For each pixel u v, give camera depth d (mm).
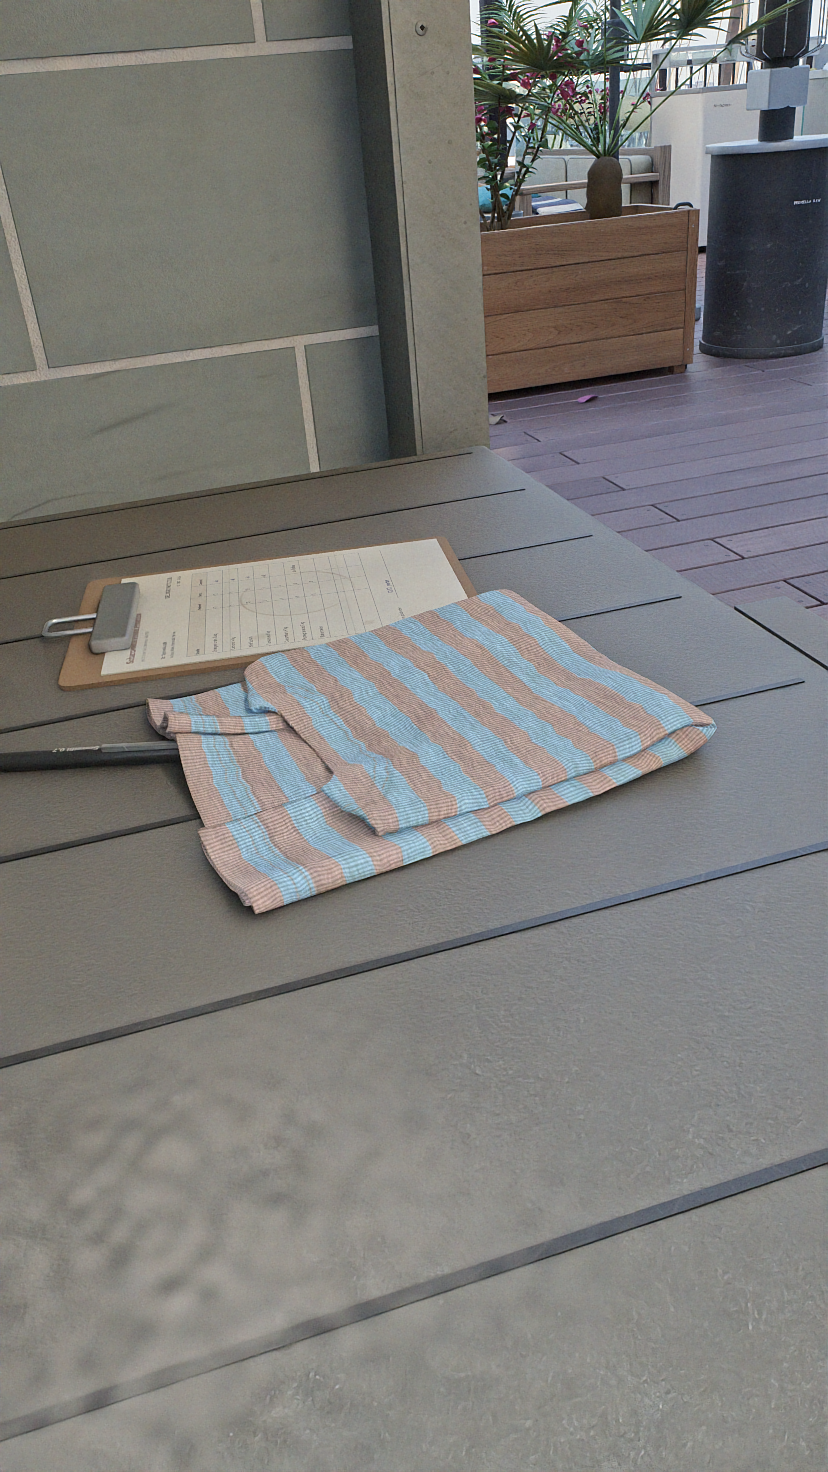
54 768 508
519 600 588
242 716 514
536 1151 301
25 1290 277
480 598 592
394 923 392
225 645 609
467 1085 324
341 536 768
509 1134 307
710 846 417
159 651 609
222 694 551
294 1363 255
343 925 393
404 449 1006
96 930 402
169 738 515
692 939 372
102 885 427
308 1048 342
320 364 1004
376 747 489
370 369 1019
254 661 591
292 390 1007
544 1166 297
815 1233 273
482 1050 336
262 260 950
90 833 460
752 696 518
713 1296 261
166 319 949
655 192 4997
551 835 432
